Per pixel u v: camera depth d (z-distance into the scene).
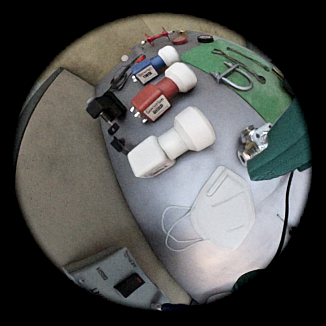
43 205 0.072
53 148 0.125
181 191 0.171
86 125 0.237
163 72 0.222
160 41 0.266
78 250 0.078
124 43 0.269
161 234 0.174
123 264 0.081
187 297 0.108
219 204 0.138
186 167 0.173
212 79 0.168
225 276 0.103
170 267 0.153
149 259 0.156
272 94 0.108
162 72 0.224
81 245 0.087
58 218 0.084
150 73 0.207
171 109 0.197
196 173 0.165
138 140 0.219
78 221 0.108
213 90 0.166
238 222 0.120
